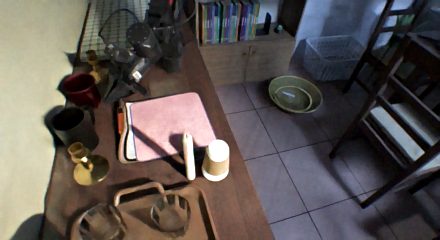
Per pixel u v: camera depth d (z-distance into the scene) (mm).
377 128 1229
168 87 771
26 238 419
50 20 694
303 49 2303
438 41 1206
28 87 519
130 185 539
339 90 2104
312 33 2182
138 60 592
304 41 2229
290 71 2245
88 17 1027
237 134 1699
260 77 1994
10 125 435
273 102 1942
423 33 1307
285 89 2002
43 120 561
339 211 1357
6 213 382
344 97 2041
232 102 1914
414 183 1285
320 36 2237
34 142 506
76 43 902
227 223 496
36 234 451
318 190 1440
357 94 2081
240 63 1818
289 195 1409
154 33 602
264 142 1664
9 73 458
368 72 2324
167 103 714
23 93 496
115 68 600
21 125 470
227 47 1673
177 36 729
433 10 2056
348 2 2028
